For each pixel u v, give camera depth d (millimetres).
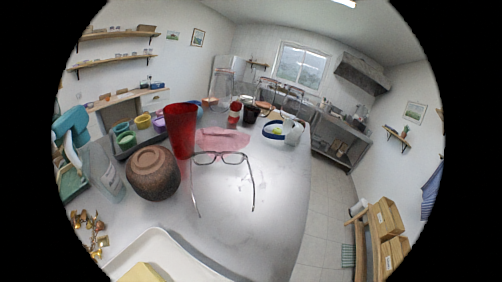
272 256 114
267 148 376
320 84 1994
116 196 93
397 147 657
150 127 313
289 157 359
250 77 2577
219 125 437
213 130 377
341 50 1363
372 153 1219
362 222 708
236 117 450
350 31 799
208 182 219
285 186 253
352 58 1038
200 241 117
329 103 1961
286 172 296
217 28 1718
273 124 572
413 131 387
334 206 1104
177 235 112
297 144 449
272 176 274
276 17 1385
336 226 840
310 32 1492
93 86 418
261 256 114
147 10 459
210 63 2209
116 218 75
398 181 494
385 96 1012
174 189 171
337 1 376
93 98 476
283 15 1243
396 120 731
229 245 124
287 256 114
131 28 476
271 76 2412
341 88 1727
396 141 695
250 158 316
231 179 241
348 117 1789
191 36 1399
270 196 222
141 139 253
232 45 2373
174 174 170
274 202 211
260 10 1241
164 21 806
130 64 802
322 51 1618
